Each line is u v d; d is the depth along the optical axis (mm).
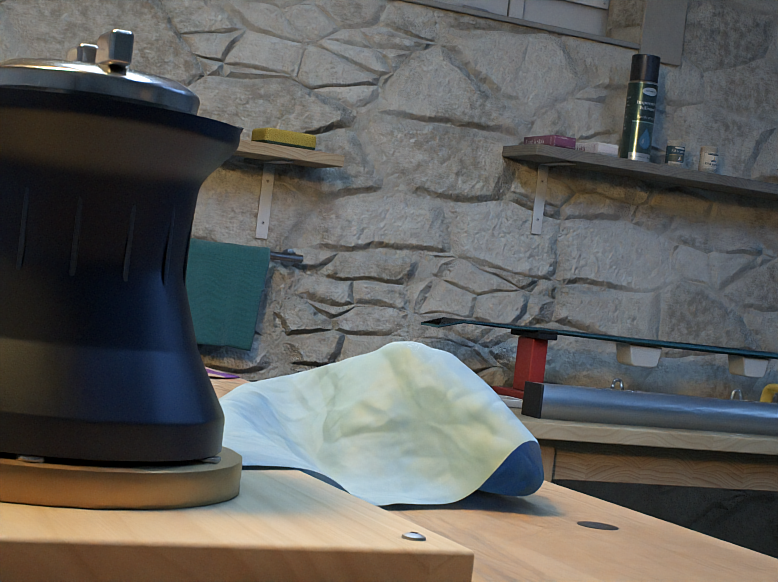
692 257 3199
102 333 464
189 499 466
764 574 573
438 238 2934
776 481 2599
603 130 3084
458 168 2944
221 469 481
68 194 464
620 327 3130
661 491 3199
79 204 465
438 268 2938
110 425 453
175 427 469
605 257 3104
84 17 2611
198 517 451
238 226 2755
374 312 2883
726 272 3241
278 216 2787
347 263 2853
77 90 468
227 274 2677
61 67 467
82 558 398
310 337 2829
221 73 2724
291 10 2775
